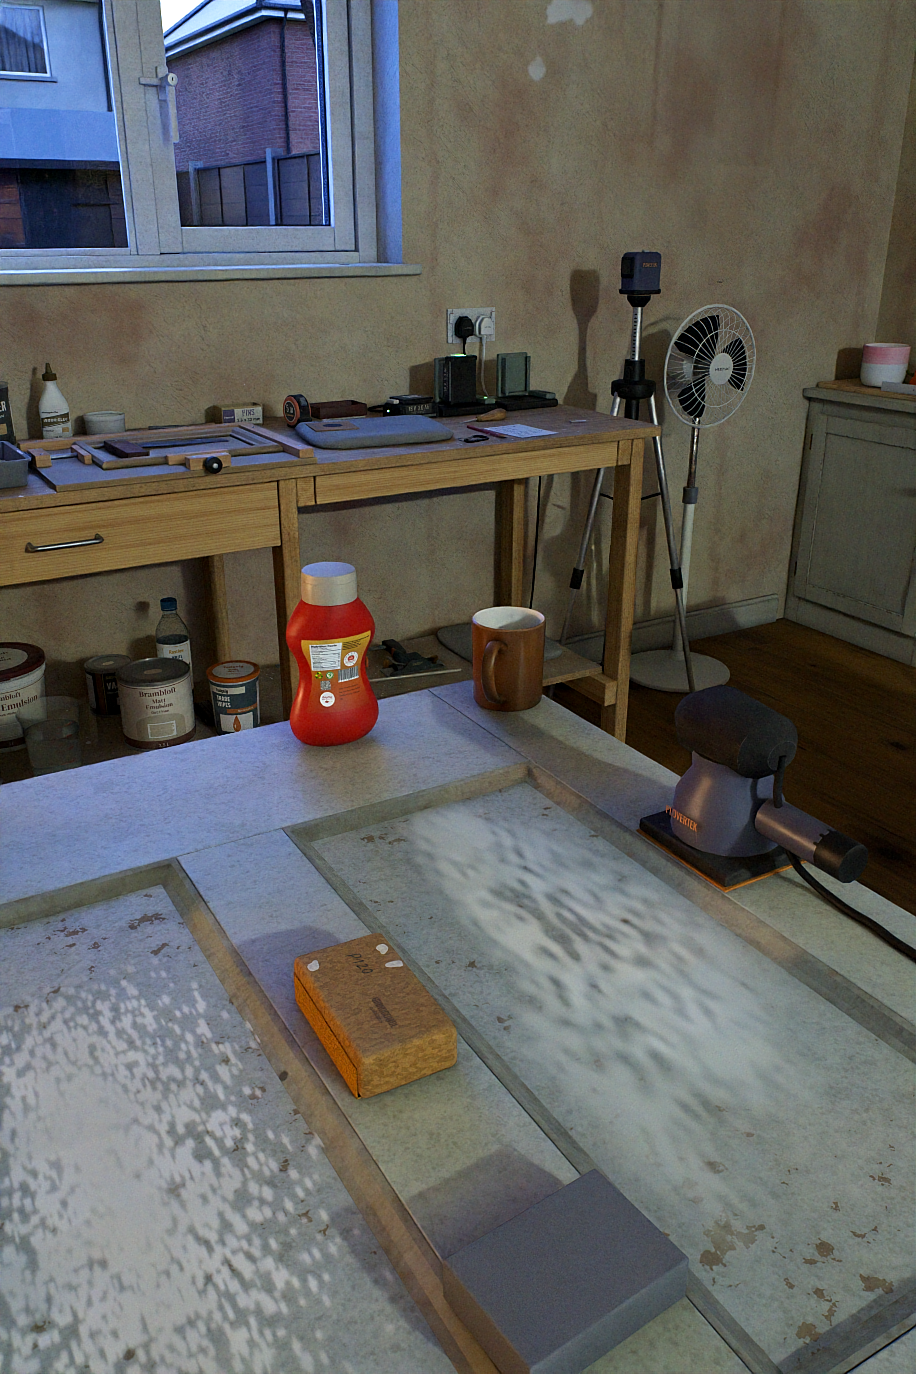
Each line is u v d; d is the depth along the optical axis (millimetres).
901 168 3477
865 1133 646
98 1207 598
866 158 3406
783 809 850
